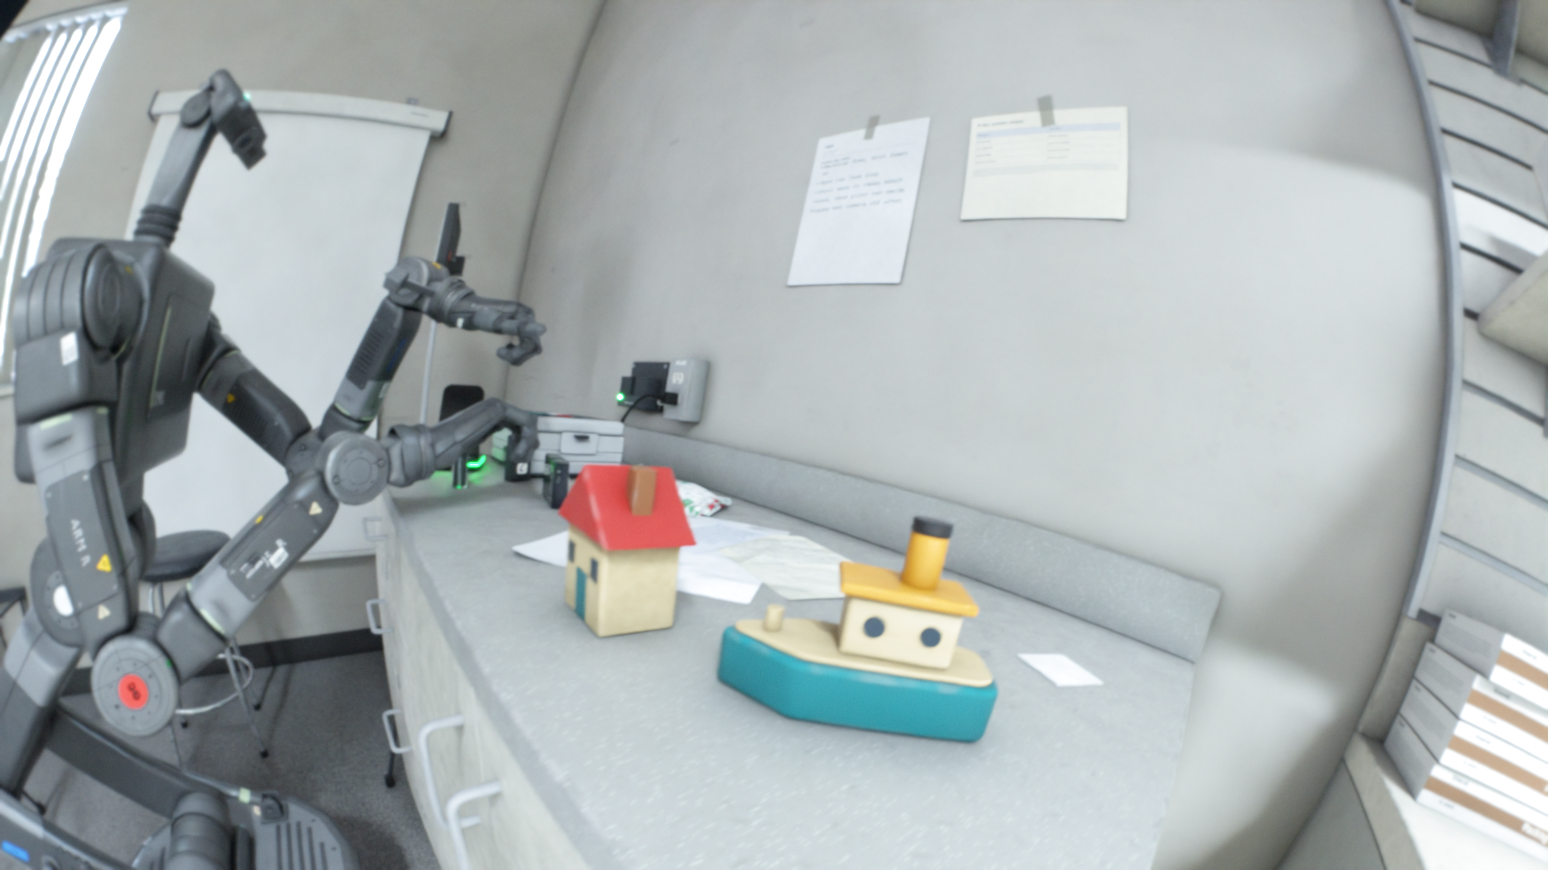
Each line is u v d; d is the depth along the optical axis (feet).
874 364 2.306
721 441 3.055
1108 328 1.605
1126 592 1.643
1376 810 0.776
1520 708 0.461
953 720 0.841
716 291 2.978
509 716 0.721
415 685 1.737
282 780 3.073
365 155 3.232
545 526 1.711
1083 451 1.744
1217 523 1.445
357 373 1.764
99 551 0.582
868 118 2.104
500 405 1.646
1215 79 1.031
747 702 0.883
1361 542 1.094
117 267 0.448
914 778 0.747
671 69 3.175
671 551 1.048
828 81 2.217
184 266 0.819
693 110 3.011
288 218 2.947
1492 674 0.528
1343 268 0.963
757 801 0.647
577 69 4.493
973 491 2.063
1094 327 1.639
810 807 0.653
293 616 4.516
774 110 2.504
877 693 0.828
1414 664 0.933
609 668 0.900
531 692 0.772
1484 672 0.562
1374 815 0.775
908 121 1.961
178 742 2.723
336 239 3.452
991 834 0.640
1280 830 1.288
